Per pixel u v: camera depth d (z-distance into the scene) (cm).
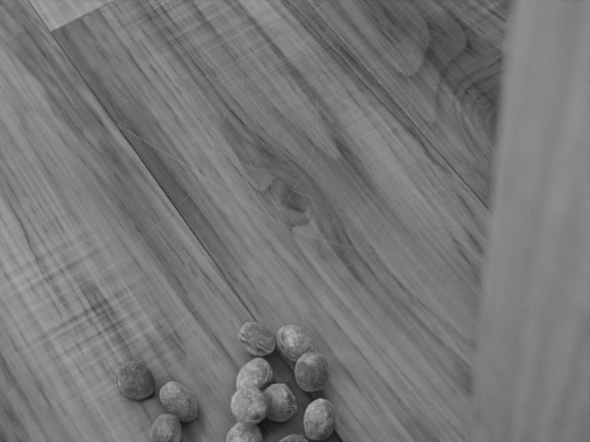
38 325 79.4
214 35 90.6
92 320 79.3
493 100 86.4
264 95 87.6
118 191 84.2
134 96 88.2
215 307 79.3
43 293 80.5
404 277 79.7
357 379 76.3
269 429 75.0
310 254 80.9
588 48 17.4
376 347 77.3
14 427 75.9
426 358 76.8
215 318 78.9
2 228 83.2
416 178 83.5
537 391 24.7
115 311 79.6
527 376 24.8
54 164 85.6
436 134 85.2
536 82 19.1
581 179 19.3
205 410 75.8
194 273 80.7
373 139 85.2
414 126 85.6
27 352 78.4
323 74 88.3
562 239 20.8
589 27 17.2
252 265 80.7
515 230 22.2
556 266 21.4
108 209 83.5
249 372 75.1
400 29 90.0
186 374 77.1
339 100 87.1
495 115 85.7
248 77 88.5
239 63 89.2
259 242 81.6
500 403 26.8
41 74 89.6
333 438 74.5
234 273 80.5
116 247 82.0
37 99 88.5
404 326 78.0
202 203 83.4
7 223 83.4
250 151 85.3
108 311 79.6
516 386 25.5
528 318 23.5
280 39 90.1
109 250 81.9
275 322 78.6
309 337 76.4
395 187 83.2
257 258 81.0
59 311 79.8
